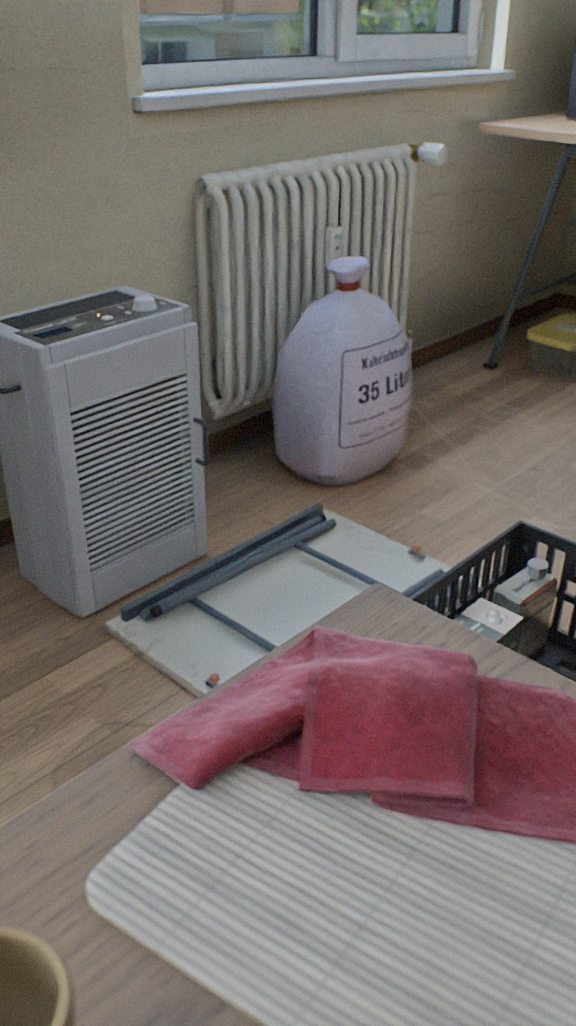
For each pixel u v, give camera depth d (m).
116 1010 0.292
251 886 0.332
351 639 0.437
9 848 0.349
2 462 1.690
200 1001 0.295
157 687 1.549
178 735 0.392
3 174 1.652
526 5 2.662
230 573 1.756
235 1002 0.292
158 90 1.929
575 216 3.319
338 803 0.367
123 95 1.776
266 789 0.373
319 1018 0.287
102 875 0.335
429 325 2.889
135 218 1.907
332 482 2.171
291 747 0.391
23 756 1.404
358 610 0.489
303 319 2.061
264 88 2.000
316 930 0.316
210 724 0.395
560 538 1.538
